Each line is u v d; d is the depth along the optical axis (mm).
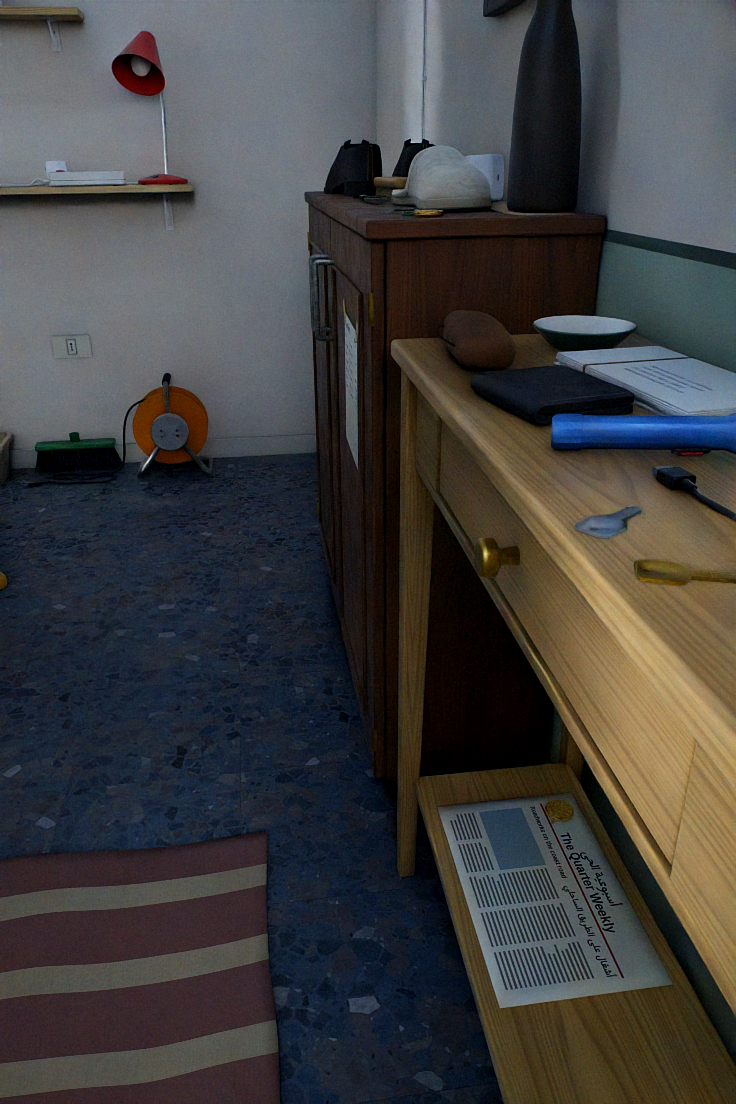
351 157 1601
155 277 2773
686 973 969
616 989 884
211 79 2557
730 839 346
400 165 1705
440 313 1064
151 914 1198
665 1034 838
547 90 1012
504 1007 867
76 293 2760
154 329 2842
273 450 3070
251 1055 1006
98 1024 1049
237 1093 965
